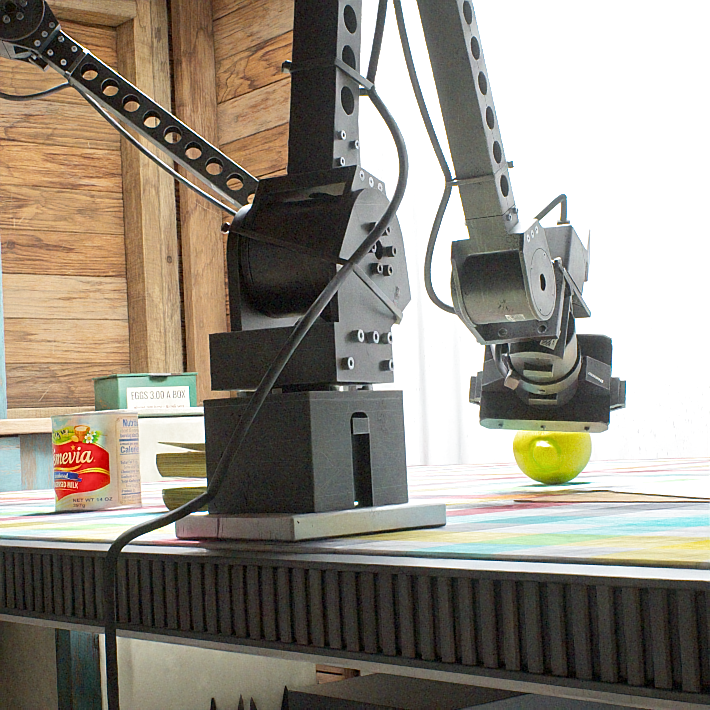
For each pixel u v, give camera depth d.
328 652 0.665
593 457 2.272
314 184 0.860
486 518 0.886
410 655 0.624
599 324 2.261
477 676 0.649
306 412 0.781
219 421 0.825
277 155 3.138
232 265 0.855
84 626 0.918
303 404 0.783
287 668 2.747
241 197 1.495
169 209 3.276
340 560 0.669
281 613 0.694
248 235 0.849
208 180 1.493
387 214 0.821
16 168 3.142
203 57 3.303
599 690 0.542
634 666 0.530
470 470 2.056
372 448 0.818
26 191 3.152
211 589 0.739
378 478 0.820
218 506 0.825
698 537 0.656
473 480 1.613
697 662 0.510
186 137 1.493
